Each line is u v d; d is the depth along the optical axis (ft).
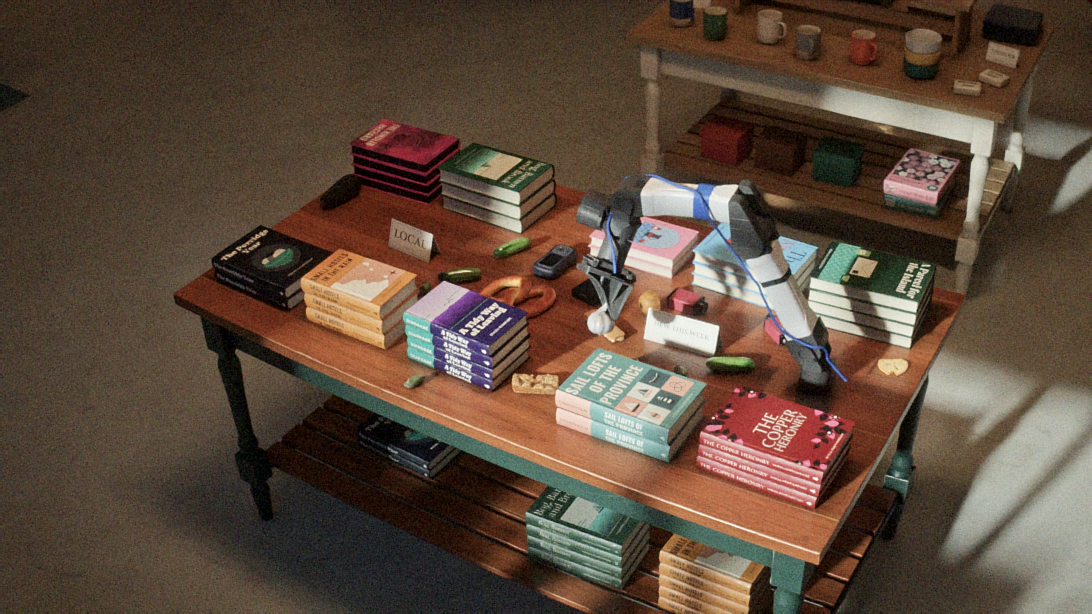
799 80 13.090
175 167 15.979
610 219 8.021
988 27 13.460
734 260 8.942
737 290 9.023
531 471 7.947
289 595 9.314
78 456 10.707
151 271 13.695
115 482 10.422
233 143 16.608
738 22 13.969
